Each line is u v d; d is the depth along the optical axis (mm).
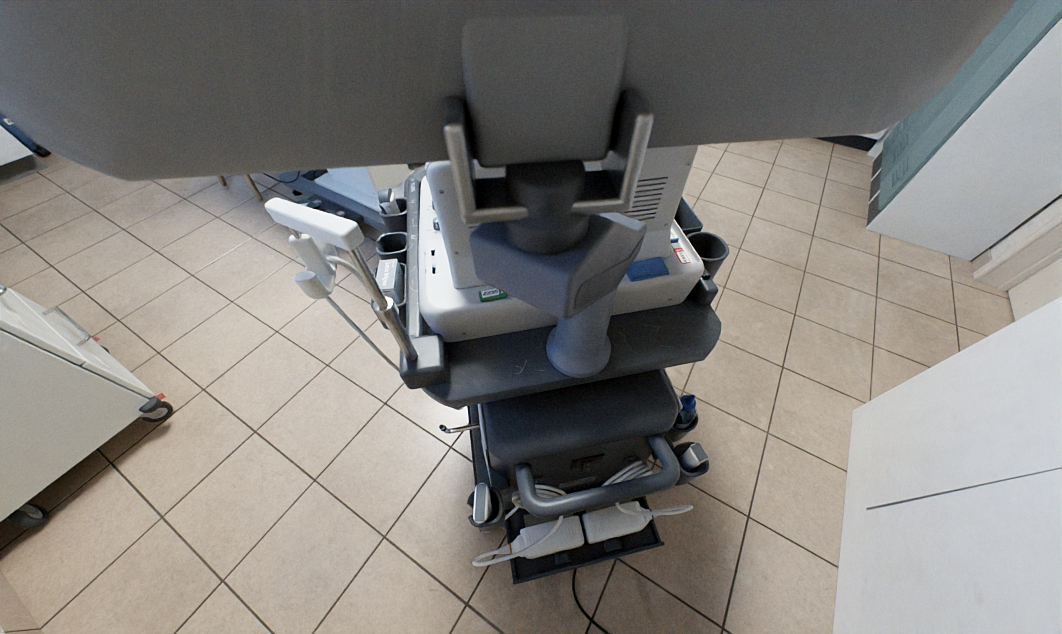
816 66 194
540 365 544
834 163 2240
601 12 157
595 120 195
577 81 178
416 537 1036
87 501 1080
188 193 1976
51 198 1936
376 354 1392
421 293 524
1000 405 783
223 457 1159
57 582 964
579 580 981
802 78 200
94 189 1987
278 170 215
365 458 1163
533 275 230
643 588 973
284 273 1635
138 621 920
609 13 158
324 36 151
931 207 1670
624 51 172
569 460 618
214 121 178
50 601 941
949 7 178
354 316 1498
